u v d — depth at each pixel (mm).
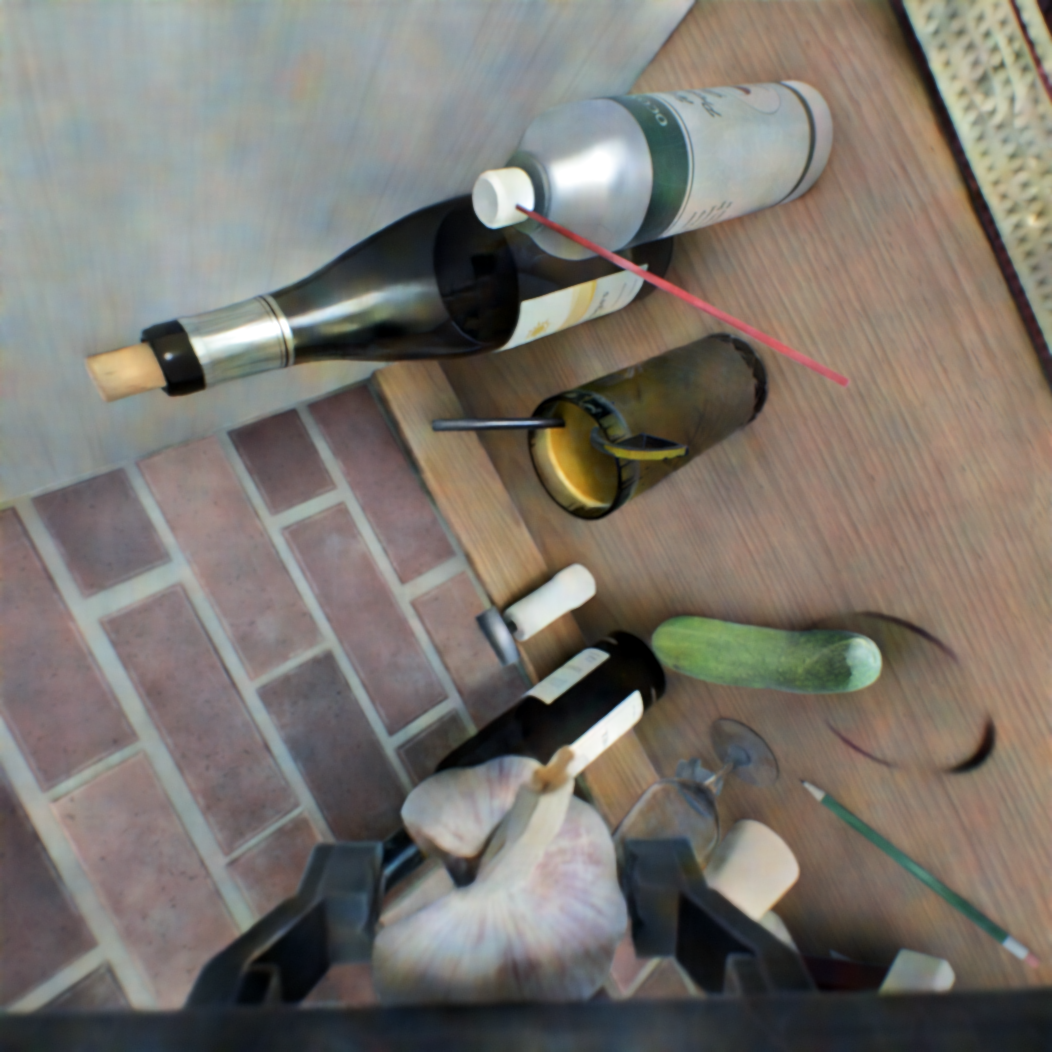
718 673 459
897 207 301
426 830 139
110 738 464
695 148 247
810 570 418
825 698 451
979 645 355
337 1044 93
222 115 250
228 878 479
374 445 616
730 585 476
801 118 289
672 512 491
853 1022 96
